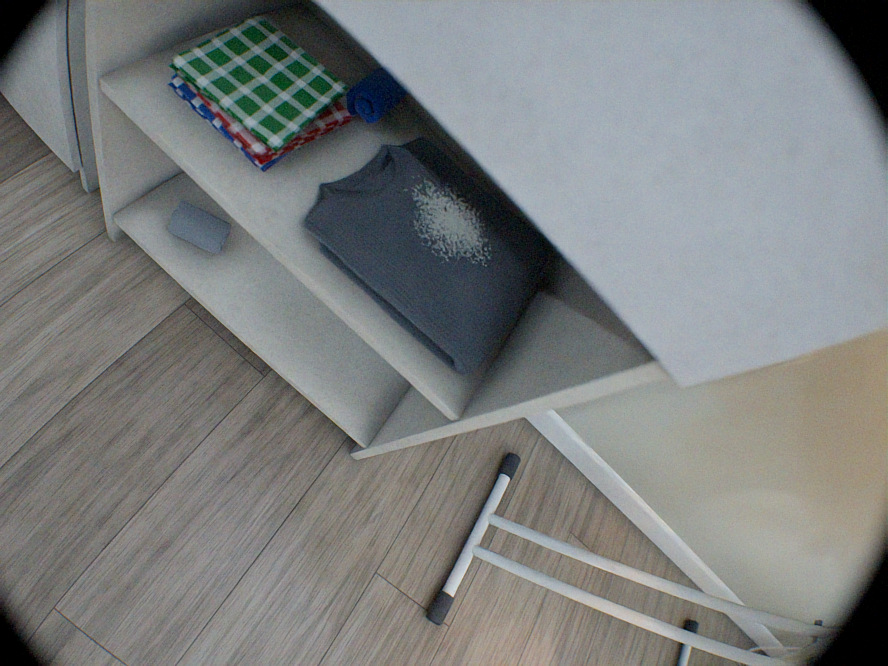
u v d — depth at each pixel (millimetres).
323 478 793
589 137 219
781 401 687
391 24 229
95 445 629
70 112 559
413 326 524
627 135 209
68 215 706
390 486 852
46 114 577
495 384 523
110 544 597
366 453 776
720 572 1130
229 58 481
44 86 526
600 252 261
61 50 462
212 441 720
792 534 880
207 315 781
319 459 800
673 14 164
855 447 657
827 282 200
